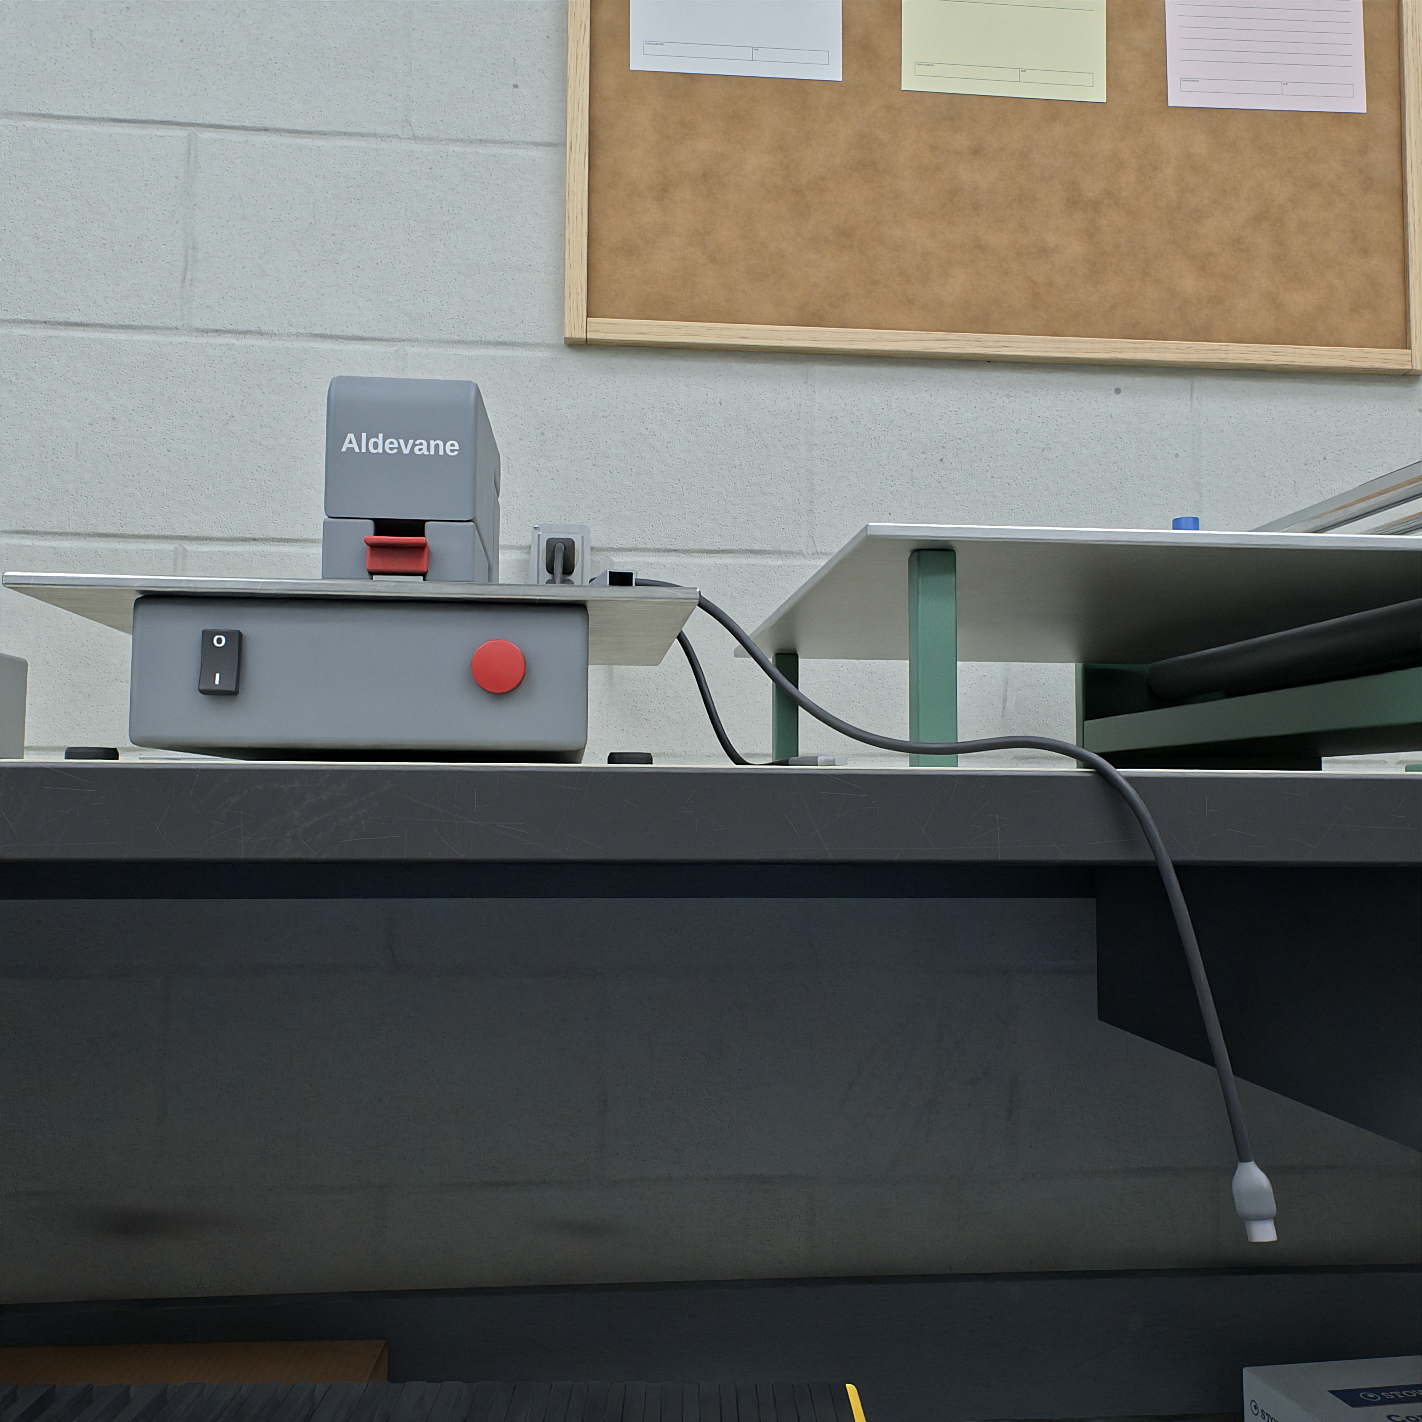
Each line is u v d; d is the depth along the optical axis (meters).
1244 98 1.419
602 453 1.336
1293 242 1.413
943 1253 1.311
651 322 1.330
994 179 1.386
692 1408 0.468
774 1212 1.298
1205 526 1.393
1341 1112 0.802
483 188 1.344
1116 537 0.646
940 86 1.387
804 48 1.375
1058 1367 1.212
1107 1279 1.223
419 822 0.527
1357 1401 1.068
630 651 0.802
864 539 0.641
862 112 1.377
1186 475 1.395
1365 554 0.670
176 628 0.591
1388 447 1.420
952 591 0.659
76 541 1.280
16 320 1.289
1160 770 0.561
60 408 1.287
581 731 0.606
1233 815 0.560
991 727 1.355
